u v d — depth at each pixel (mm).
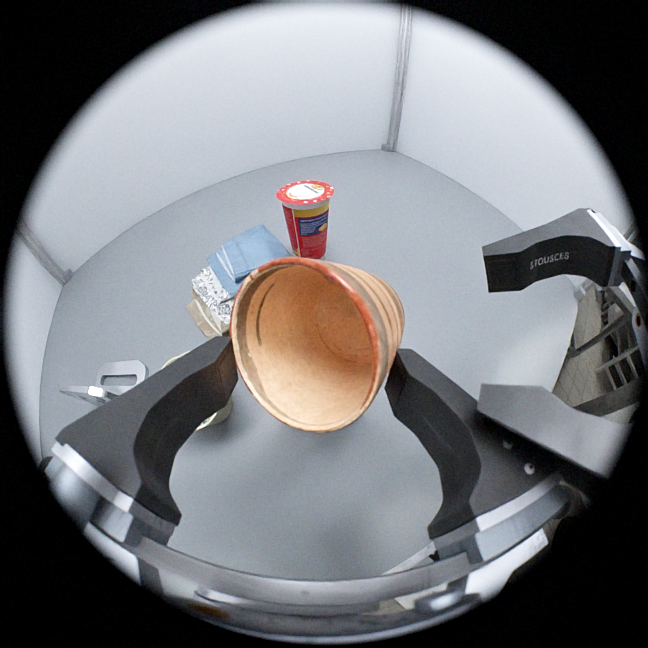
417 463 176
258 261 280
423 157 596
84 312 273
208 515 140
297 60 288
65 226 255
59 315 270
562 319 264
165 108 246
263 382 105
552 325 257
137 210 411
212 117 342
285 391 109
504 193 417
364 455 184
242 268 267
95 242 368
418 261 320
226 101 322
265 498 158
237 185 484
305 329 152
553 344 237
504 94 207
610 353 957
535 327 256
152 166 350
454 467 52
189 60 168
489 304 278
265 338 118
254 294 98
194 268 316
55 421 144
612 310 978
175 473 160
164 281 304
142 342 243
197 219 401
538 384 206
